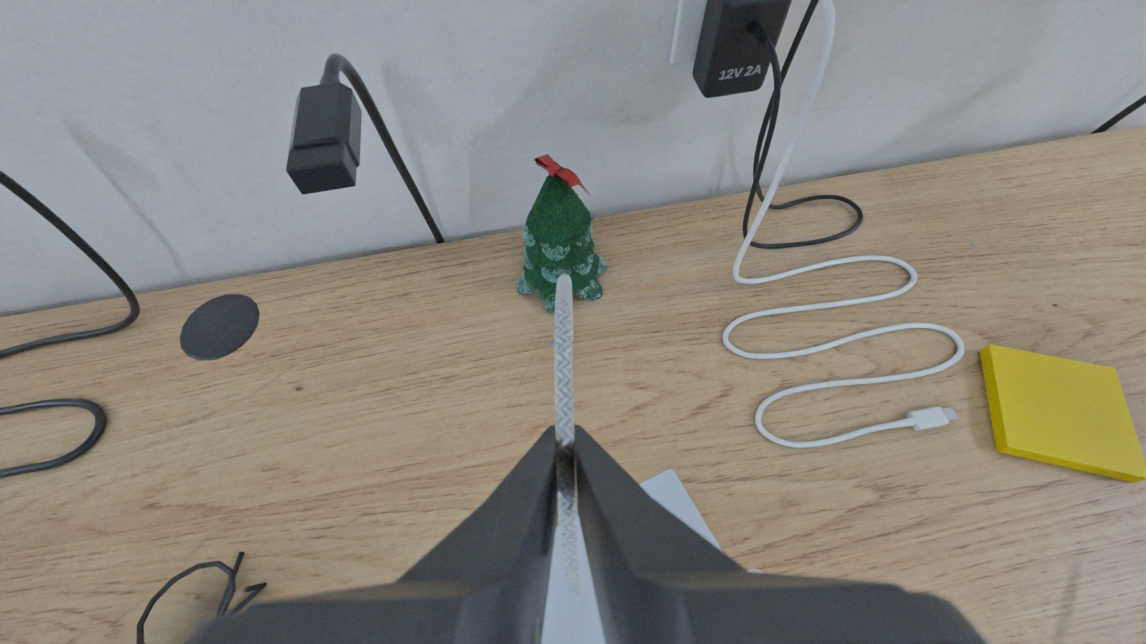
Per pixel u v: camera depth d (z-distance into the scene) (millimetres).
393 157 315
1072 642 258
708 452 318
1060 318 354
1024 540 283
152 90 290
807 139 415
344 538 303
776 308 371
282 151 339
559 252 330
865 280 379
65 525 316
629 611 70
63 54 266
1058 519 288
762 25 277
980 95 406
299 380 361
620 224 421
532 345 365
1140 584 269
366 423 341
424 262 411
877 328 354
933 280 376
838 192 427
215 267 423
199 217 375
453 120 341
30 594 296
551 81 329
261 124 320
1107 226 393
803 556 285
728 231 411
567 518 119
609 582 83
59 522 317
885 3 323
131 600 292
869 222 408
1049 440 301
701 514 299
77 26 256
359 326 382
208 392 360
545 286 367
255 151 336
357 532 305
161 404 357
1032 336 348
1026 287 368
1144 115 463
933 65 372
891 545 285
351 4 269
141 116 302
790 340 356
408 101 324
